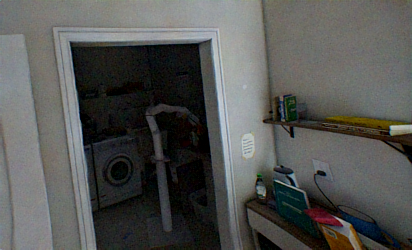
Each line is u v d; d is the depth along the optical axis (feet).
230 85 5.123
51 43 3.407
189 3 4.624
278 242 4.592
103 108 12.814
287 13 5.154
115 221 9.065
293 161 5.452
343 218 4.562
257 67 5.558
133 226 8.614
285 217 4.559
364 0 4.278
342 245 3.930
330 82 4.624
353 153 4.583
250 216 5.048
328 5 4.567
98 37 3.714
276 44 5.464
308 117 5.027
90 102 12.481
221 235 5.333
